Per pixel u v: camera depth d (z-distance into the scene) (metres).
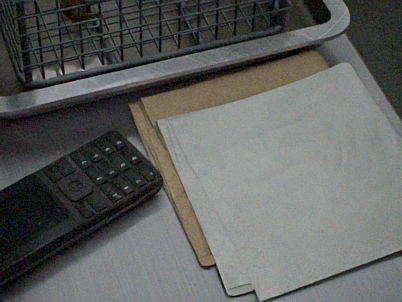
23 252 0.626
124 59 0.753
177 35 0.759
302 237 0.649
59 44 0.707
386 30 2.139
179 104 0.718
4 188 0.657
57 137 0.708
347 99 0.712
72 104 0.719
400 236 0.655
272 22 0.783
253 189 0.671
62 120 0.718
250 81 0.733
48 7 0.787
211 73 0.747
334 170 0.683
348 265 0.642
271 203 0.664
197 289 0.632
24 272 0.631
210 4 0.794
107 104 0.728
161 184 0.669
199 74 0.740
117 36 0.757
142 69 0.711
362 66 0.759
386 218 0.661
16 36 0.710
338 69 0.724
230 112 0.707
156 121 0.710
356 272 0.643
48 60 0.751
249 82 0.733
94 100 0.725
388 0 2.199
